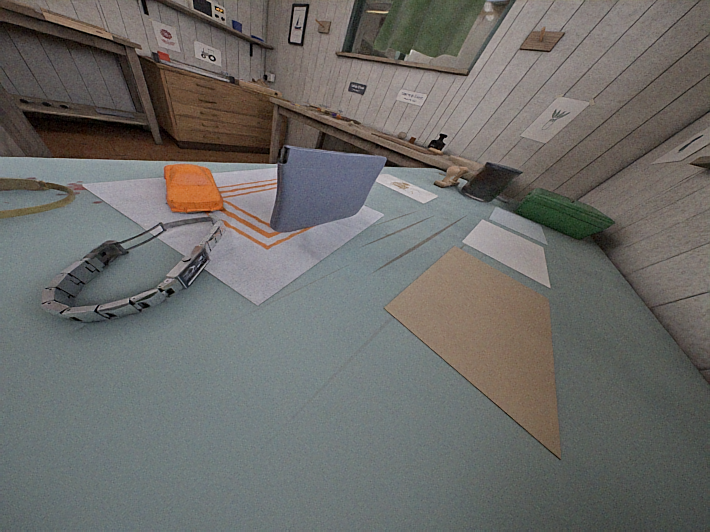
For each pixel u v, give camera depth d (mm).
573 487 86
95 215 140
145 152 1621
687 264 289
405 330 130
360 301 140
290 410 82
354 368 102
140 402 73
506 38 1011
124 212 148
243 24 1958
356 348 111
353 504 67
